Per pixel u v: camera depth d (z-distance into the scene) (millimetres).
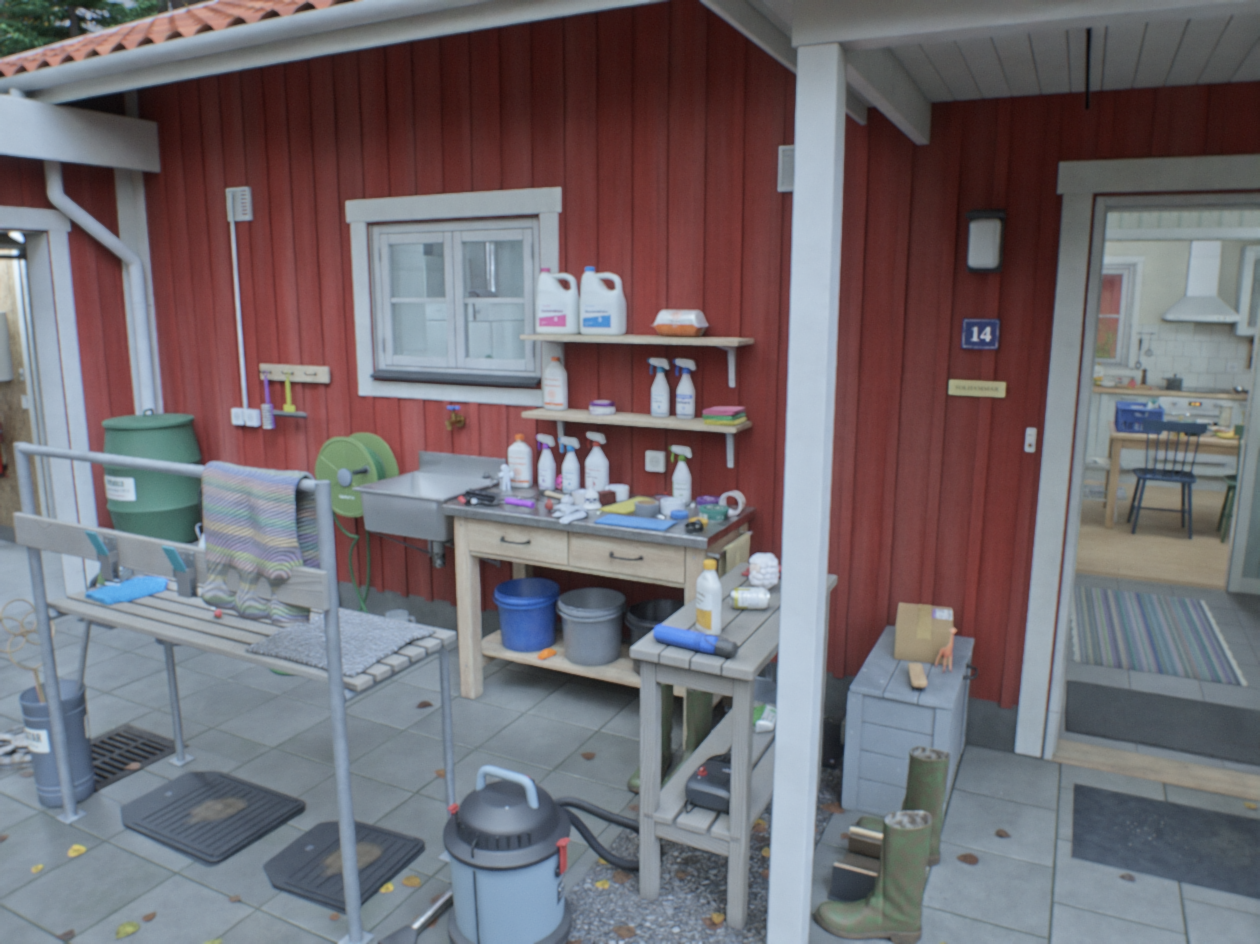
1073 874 2736
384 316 4527
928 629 3189
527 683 4127
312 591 2231
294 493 2207
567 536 3590
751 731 2416
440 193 4226
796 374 2102
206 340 5107
